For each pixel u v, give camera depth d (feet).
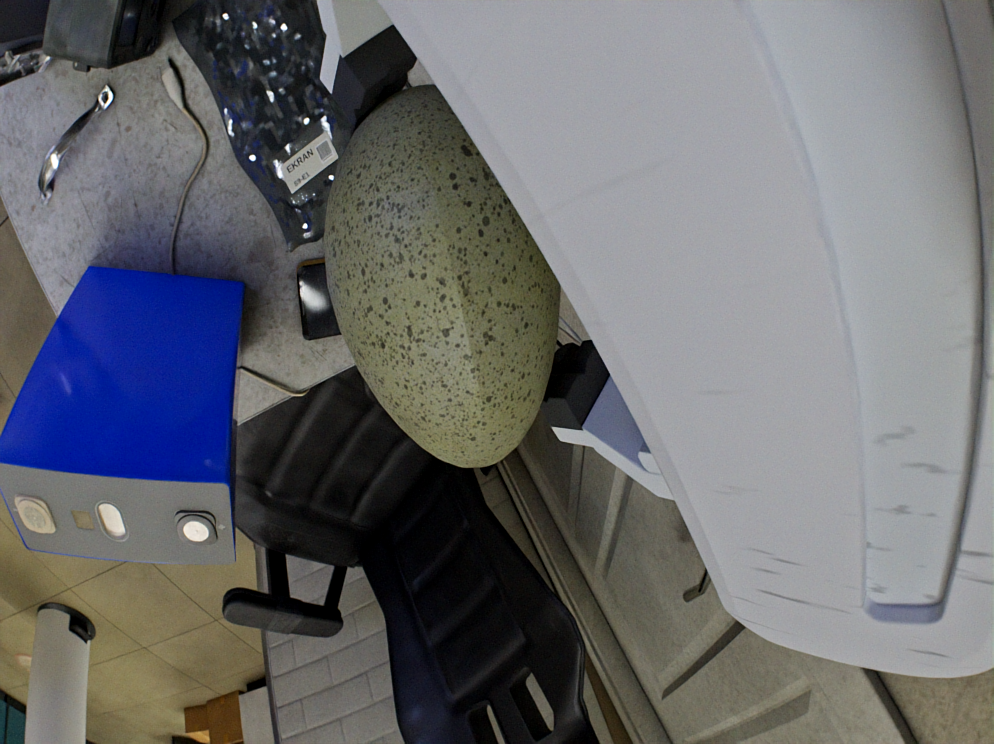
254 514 2.576
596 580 3.442
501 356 0.260
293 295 1.242
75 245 0.789
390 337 0.252
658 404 0.183
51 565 3.438
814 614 0.175
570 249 0.166
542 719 2.306
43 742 2.319
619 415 0.316
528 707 2.312
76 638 3.812
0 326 2.096
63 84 0.583
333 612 2.826
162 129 0.809
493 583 2.615
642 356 0.172
